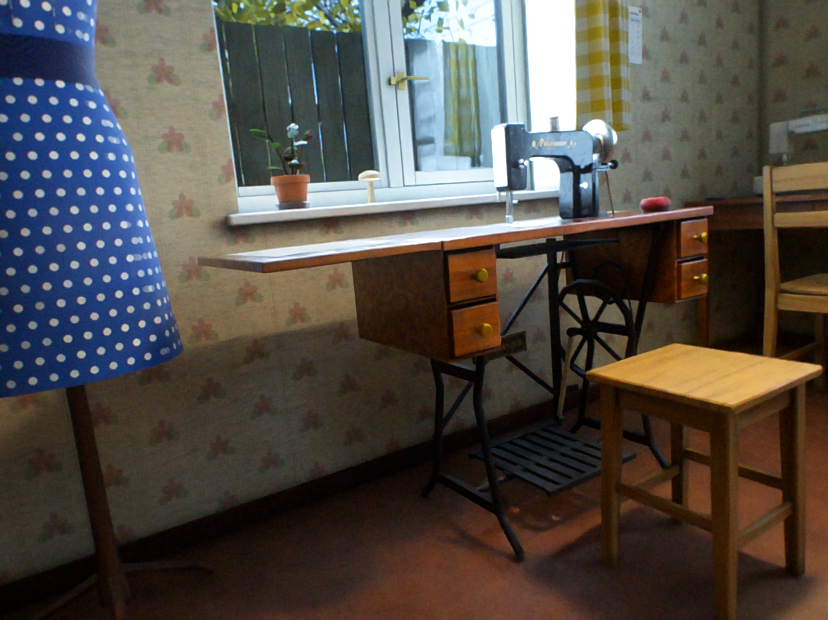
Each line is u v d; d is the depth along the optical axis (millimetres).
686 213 1553
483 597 1251
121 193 1057
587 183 1612
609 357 2432
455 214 1936
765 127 2857
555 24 2200
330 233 1702
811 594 1174
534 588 1266
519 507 1606
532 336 2181
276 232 1615
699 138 2620
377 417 1850
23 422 1338
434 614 1212
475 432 2055
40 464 1365
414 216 1851
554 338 1840
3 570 1345
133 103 1396
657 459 1696
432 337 1233
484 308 1220
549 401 2244
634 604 1190
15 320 952
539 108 2333
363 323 1489
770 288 2012
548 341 2229
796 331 2892
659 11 2390
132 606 1326
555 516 1544
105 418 1429
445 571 1352
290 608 1271
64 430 1384
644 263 1660
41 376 971
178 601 1329
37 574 1378
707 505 1533
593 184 1582
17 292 951
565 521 1516
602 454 1281
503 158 1462
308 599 1296
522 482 1746
